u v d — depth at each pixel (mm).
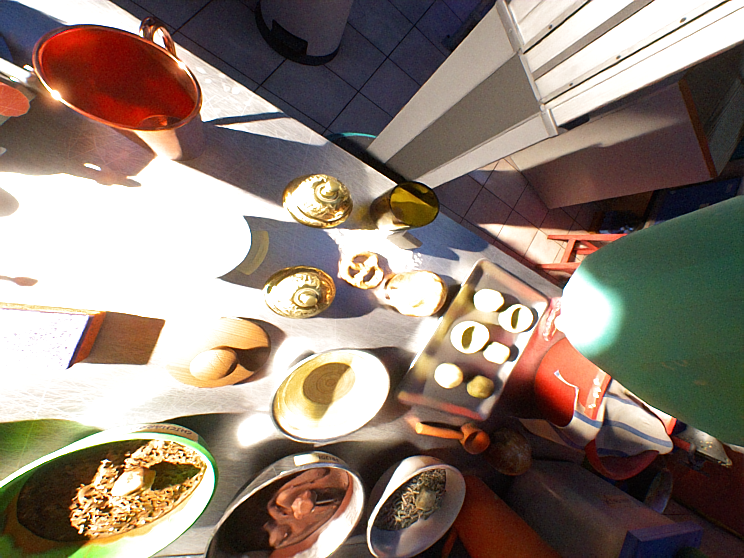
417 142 731
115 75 217
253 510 300
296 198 305
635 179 1380
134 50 201
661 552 394
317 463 309
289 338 344
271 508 307
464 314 470
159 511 269
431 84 579
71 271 254
